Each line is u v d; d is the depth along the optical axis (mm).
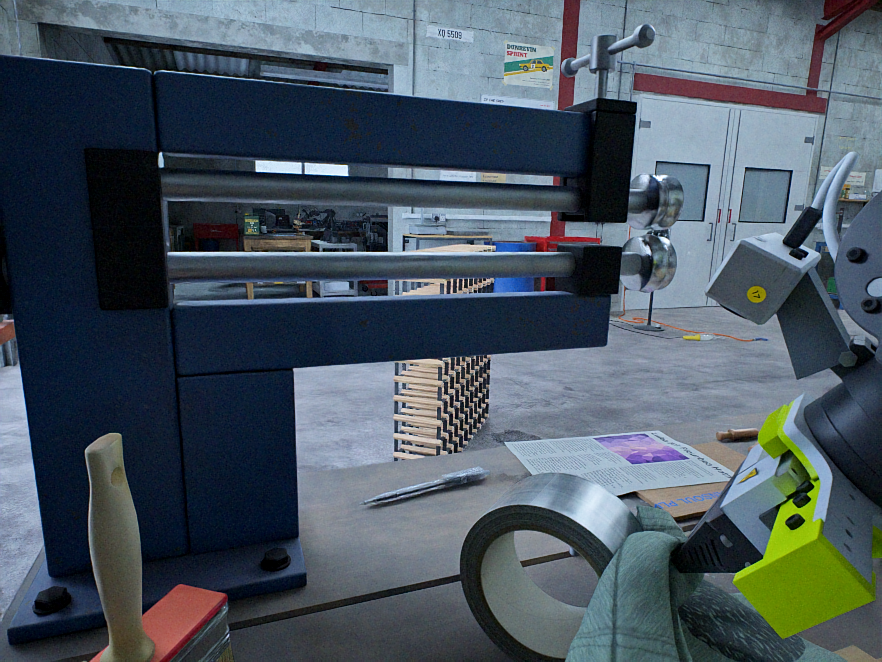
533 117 443
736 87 7077
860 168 8148
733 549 261
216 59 8587
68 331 361
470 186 442
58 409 368
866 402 213
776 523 211
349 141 398
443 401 2372
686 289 7470
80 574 395
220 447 409
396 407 2411
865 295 174
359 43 5442
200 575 396
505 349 476
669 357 4763
